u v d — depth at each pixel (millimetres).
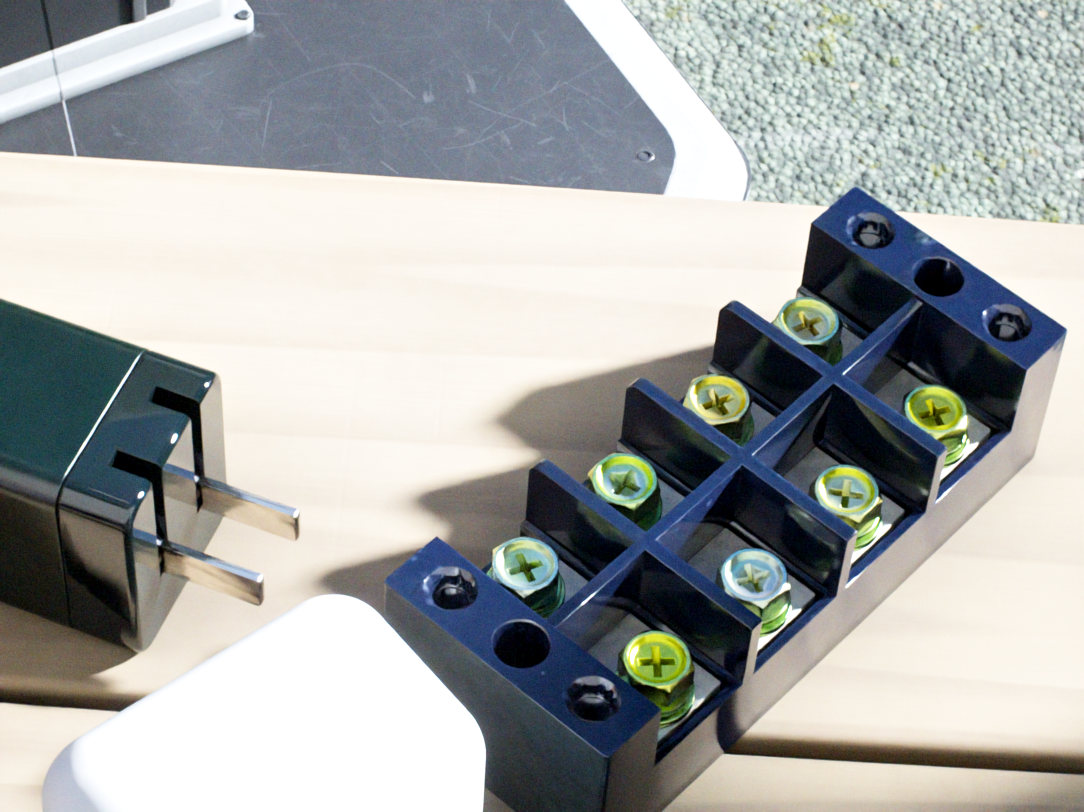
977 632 474
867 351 469
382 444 491
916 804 454
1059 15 1721
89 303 506
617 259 518
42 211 519
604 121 1291
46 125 1275
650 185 1270
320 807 368
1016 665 470
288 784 369
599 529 449
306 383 498
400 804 372
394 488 486
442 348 504
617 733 423
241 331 504
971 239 525
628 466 463
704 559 461
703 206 526
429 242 518
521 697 427
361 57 1308
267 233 518
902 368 485
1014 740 462
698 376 503
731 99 1666
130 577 446
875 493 461
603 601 443
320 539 479
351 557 477
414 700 378
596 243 520
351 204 523
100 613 456
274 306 508
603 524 448
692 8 1709
